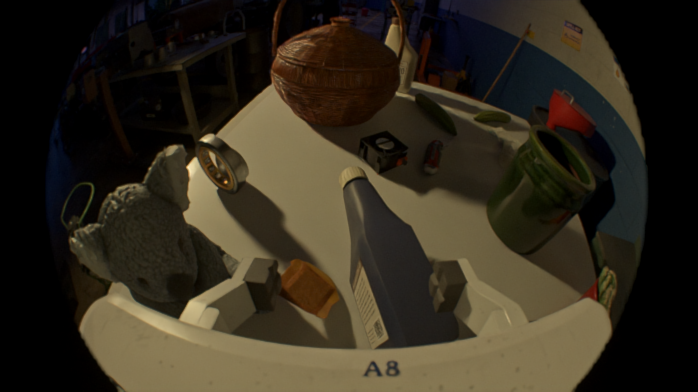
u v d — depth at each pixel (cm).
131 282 12.0
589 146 83.5
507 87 202.8
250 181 39.1
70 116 202.0
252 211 35.1
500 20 202.4
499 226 34.6
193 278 16.1
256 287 8.5
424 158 46.4
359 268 22.5
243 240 31.6
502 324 5.9
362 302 23.2
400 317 16.3
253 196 37.0
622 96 43.8
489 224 37.5
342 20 41.7
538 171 26.1
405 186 41.7
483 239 35.2
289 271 26.5
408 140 51.4
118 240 10.8
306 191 38.8
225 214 34.1
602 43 43.7
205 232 31.5
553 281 29.5
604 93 64.6
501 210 33.9
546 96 134.7
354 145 48.1
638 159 37.3
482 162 49.6
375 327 19.8
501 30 204.3
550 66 123.1
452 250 33.5
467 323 8.1
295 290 24.9
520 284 29.5
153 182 14.3
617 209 59.2
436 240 34.6
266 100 58.8
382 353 5.0
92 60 174.4
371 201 25.7
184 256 15.6
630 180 47.7
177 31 129.9
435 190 41.7
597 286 21.1
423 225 36.3
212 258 22.4
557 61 112.0
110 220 10.7
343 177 30.0
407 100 65.8
